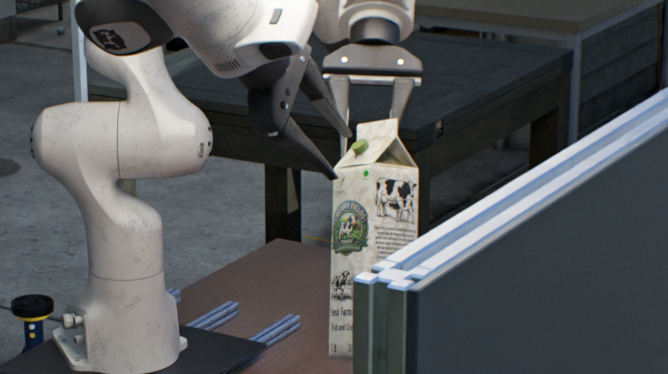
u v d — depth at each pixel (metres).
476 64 4.490
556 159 1.036
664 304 1.149
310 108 4.129
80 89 6.351
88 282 2.617
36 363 2.649
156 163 2.504
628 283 1.084
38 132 2.520
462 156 4.166
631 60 7.476
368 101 4.174
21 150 7.160
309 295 2.955
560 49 4.623
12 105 7.844
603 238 1.035
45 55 8.744
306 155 1.898
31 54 8.775
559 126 4.634
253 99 1.852
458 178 6.624
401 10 2.071
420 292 0.844
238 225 6.185
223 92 4.296
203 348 2.684
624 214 1.058
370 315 0.862
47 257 5.933
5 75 8.378
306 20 1.772
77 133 2.501
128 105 2.510
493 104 4.253
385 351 0.870
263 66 1.824
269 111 1.839
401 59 2.054
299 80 1.873
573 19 5.197
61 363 2.647
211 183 6.657
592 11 5.297
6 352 5.165
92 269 2.589
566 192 0.977
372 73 2.060
